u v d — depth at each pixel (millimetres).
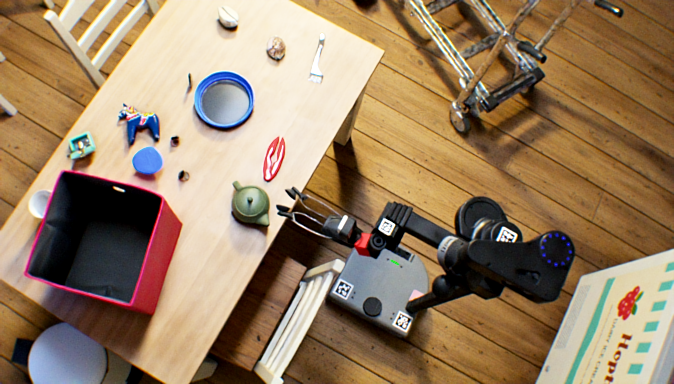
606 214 2615
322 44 1855
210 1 1874
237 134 1760
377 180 2555
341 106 1815
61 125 2488
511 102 2721
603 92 2788
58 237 1464
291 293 1940
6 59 2547
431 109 2670
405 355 2365
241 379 2280
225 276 1643
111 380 1963
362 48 1877
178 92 1778
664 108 2801
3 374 2192
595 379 1885
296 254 2435
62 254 1514
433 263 2479
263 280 1942
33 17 2614
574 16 2893
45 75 2542
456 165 2608
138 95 1764
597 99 2773
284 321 1934
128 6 2673
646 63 2862
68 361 1829
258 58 1834
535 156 2658
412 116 2652
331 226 1525
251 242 1676
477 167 2615
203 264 1647
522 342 2421
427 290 2284
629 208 2635
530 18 2861
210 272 1642
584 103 2760
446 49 2455
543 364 2404
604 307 2103
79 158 1694
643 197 2657
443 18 2810
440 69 2731
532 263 1052
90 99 2531
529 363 2402
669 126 2777
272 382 1435
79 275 1593
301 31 1874
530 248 1060
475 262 1044
